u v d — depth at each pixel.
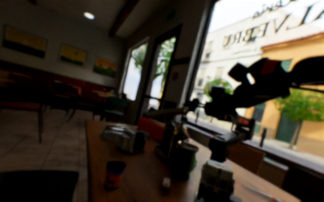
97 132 0.918
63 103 5.705
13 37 5.419
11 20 5.388
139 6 3.961
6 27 5.363
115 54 6.571
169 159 0.690
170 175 0.603
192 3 2.685
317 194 0.966
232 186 0.425
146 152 0.778
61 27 5.797
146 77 3.857
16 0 5.400
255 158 1.247
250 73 0.513
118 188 0.453
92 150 0.661
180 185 0.549
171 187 0.523
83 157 2.342
